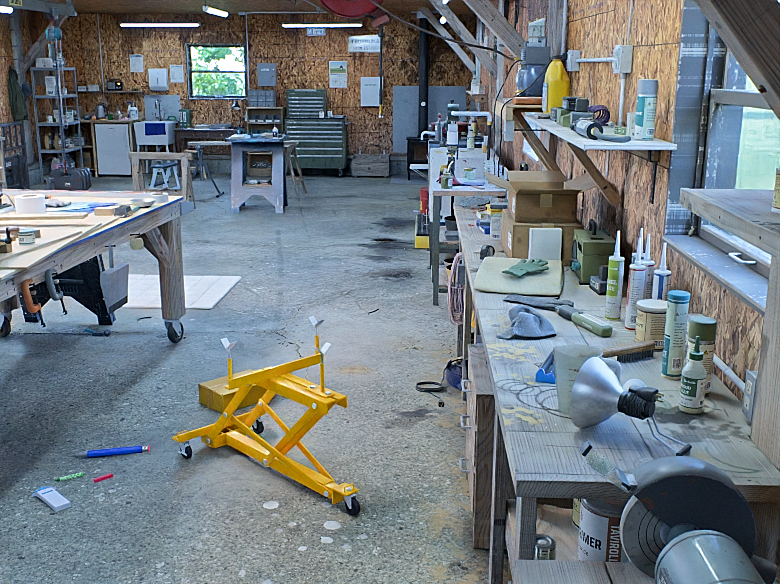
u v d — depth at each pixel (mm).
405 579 3109
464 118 14340
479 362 3480
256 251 8543
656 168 3060
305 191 12314
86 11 13610
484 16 5167
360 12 5139
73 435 4302
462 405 4699
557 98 4194
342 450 4146
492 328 2824
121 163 14046
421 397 4810
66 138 13507
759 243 1432
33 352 5535
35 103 13026
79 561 3214
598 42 4095
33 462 4009
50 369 5228
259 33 14147
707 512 1469
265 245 8828
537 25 6712
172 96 14450
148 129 13855
